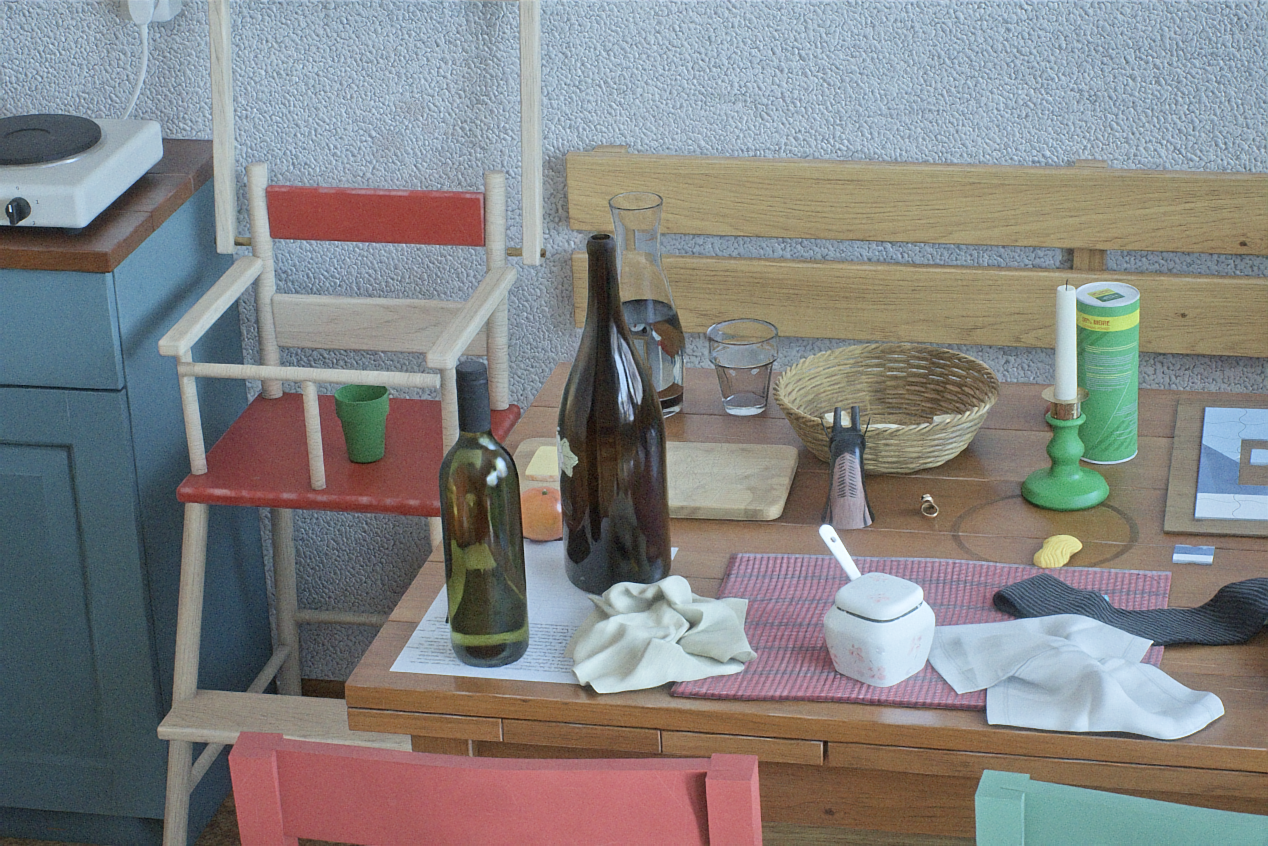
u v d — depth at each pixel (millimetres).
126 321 3955
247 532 4406
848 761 2949
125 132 4069
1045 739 2895
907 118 4019
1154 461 3420
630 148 4118
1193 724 2881
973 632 3065
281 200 4104
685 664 2996
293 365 4349
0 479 4039
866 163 4006
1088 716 2879
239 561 4381
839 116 4038
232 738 3930
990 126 3999
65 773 4190
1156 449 3448
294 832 2541
